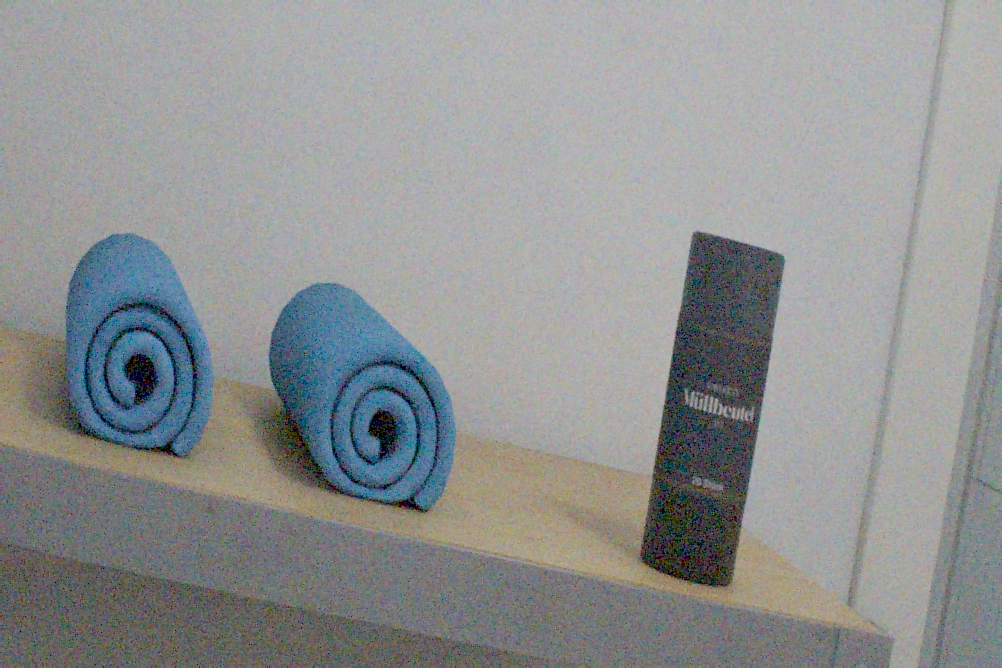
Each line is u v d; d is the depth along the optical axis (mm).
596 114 1443
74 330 1059
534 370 1451
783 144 1479
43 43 1344
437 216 1422
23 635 1380
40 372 1202
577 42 1434
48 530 989
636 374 1469
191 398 1068
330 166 1400
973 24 1491
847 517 1522
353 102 1400
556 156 1439
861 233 1501
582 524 1195
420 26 1406
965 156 1500
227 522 1011
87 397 1053
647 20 1445
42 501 987
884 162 1500
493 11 1417
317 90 1393
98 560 997
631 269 1461
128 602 1396
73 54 1350
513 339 1445
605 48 1440
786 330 1494
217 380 1358
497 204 1432
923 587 1527
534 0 1424
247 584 1017
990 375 3607
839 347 1506
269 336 1402
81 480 991
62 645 1387
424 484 1107
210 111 1376
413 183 1416
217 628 1413
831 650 1099
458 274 1430
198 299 1387
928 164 1495
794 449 1505
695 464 1104
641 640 1071
